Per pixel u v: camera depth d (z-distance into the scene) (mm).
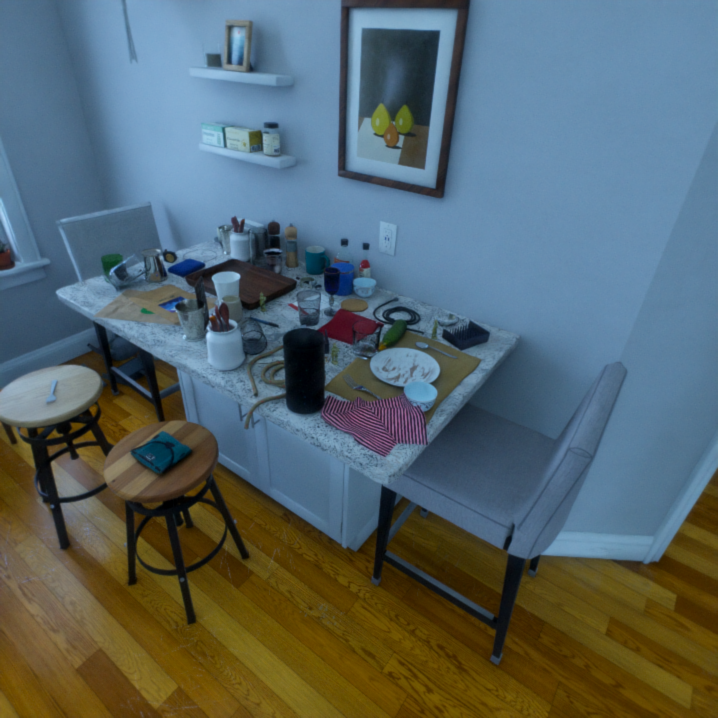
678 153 1169
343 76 1573
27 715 1439
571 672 1601
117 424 2512
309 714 1471
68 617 1682
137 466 1480
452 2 1295
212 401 1974
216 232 2338
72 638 1625
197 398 2041
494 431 1598
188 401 2087
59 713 1446
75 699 1478
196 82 1997
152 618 1691
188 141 2179
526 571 1904
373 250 1830
